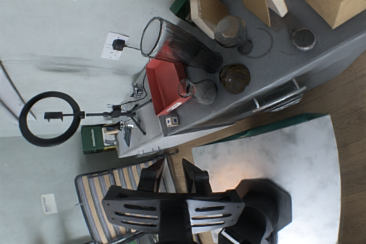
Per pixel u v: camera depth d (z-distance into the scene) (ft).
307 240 0.620
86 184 2.932
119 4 1.018
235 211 0.380
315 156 0.719
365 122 1.297
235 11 0.928
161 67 1.743
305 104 2.325
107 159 4.547
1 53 0.628
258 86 0.869
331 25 0.426
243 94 0.959
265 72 0.823
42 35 0.853
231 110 1.503
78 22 0.986
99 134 3.905
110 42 1.423
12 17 0.464
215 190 1.422
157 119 1.860
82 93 2.214
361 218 1.000
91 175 3.175
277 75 0.763
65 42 1.115
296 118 2.153
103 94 2.547
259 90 0.869
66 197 2.976
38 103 1.797
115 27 1.272
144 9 1.185
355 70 1.392
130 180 3.923
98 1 0.886
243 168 1.180
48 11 0.683
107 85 2.313
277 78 0.765
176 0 1.058
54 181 2.910
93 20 1.058
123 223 0.350
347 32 0.373
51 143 1.031
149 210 0.343
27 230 1.550
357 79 1.384
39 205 2.217
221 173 1.366
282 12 0.613
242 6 0.873
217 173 1.405
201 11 0.791
